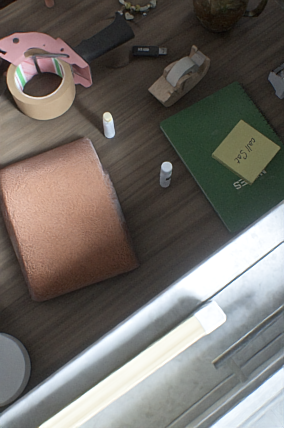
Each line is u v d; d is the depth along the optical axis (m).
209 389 0.568
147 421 0.559
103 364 0.575
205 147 0.843
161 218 0.822
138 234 0.815
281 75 0.852
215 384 0.569
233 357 0.577
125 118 0.870
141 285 0.792
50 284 0.754
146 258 0.804
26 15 0.927
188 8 0.931
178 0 0.936
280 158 0.837
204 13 0.858
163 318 0.589
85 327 0.775
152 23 0.922
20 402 0.566
